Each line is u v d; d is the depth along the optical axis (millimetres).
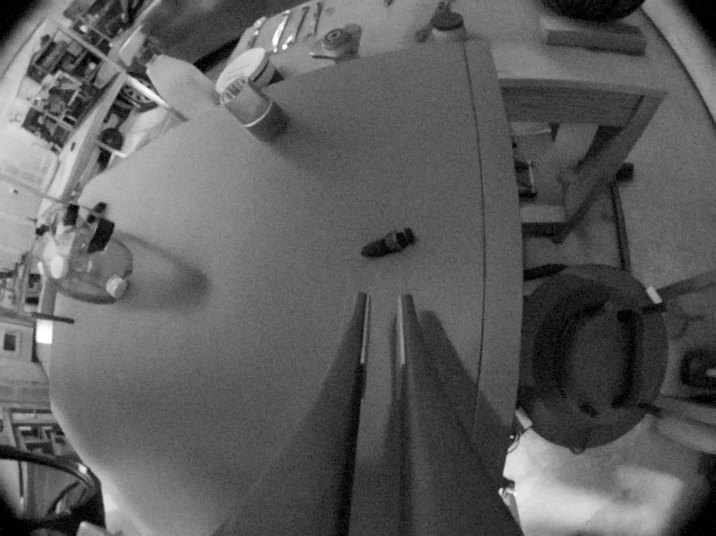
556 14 309
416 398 64
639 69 241
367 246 144
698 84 635
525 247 944
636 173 804
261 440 149
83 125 1440
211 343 178
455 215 138
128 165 319
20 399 2042
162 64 384
